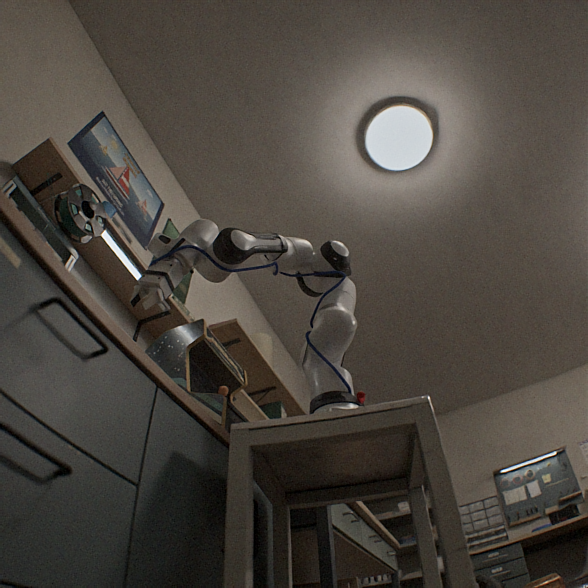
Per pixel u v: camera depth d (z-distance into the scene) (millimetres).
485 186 2438
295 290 2979
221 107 2062
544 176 2379
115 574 473
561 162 2302
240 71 1934
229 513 644
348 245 2727
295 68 1938
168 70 1897
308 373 1059
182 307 1697
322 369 1014
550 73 1905
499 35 1784
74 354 569
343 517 1291
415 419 713
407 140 2088
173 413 772
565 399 3760
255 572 827
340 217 2576
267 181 2384
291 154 2274
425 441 677
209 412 1083
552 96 2001
